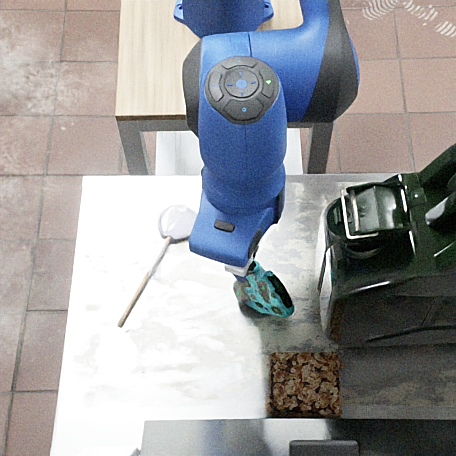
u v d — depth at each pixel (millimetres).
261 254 1066
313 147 1442
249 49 777
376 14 2452
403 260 822
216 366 987
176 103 1360
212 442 813
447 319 915
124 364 990
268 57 774
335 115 803
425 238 827
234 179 748
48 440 1806
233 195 774
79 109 2280
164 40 1432
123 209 1104
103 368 988
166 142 2033
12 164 2186
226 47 769
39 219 2099
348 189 823
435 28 2419
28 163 2187
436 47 2381
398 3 2473
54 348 1915
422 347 997
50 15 2461
